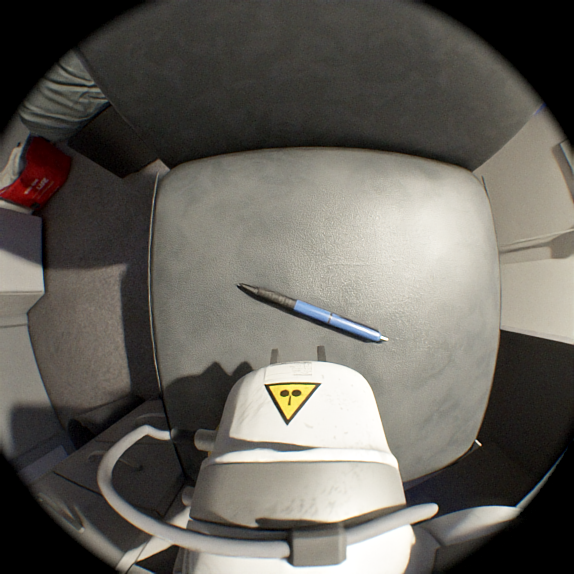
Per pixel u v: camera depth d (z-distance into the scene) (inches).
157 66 3.42
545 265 11.54
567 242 7.80
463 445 7.53
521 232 14.32
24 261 23.26
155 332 8.63
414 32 2.15
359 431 2.65
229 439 2.78
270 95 5.53
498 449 10.08
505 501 4.65
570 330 7.14
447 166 7.65
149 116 5.44
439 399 7.51
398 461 7.66
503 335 11.00
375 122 6.55
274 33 3.04
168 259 8.25
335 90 5.21
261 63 4.14
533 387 7.42
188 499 2.23
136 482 8.11
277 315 7.88
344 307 7.74
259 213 7.91
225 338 8.01
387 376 7.66
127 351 28.90
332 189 7.76
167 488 7.82
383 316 7.66
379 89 4.83
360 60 3.78
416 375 7.58
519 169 11.09
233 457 2.03
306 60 4.04
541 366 6.85
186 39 2.77
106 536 3.06
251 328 7.94
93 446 12.51
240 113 6.31
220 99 5.48
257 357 7.93
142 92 4.23
